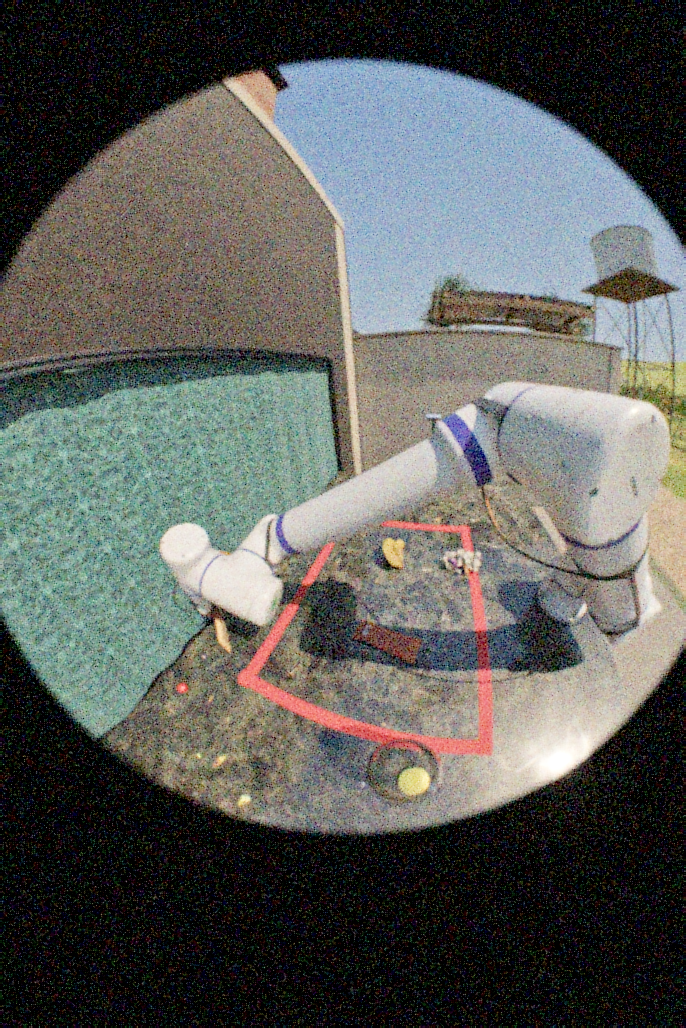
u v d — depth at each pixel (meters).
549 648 0.307
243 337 0.742
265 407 0.839
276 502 0.931
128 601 0.289
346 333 1.899
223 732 0.196
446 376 1.915
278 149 0.547
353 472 2.189
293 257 0.967
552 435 0.138
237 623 0.520
